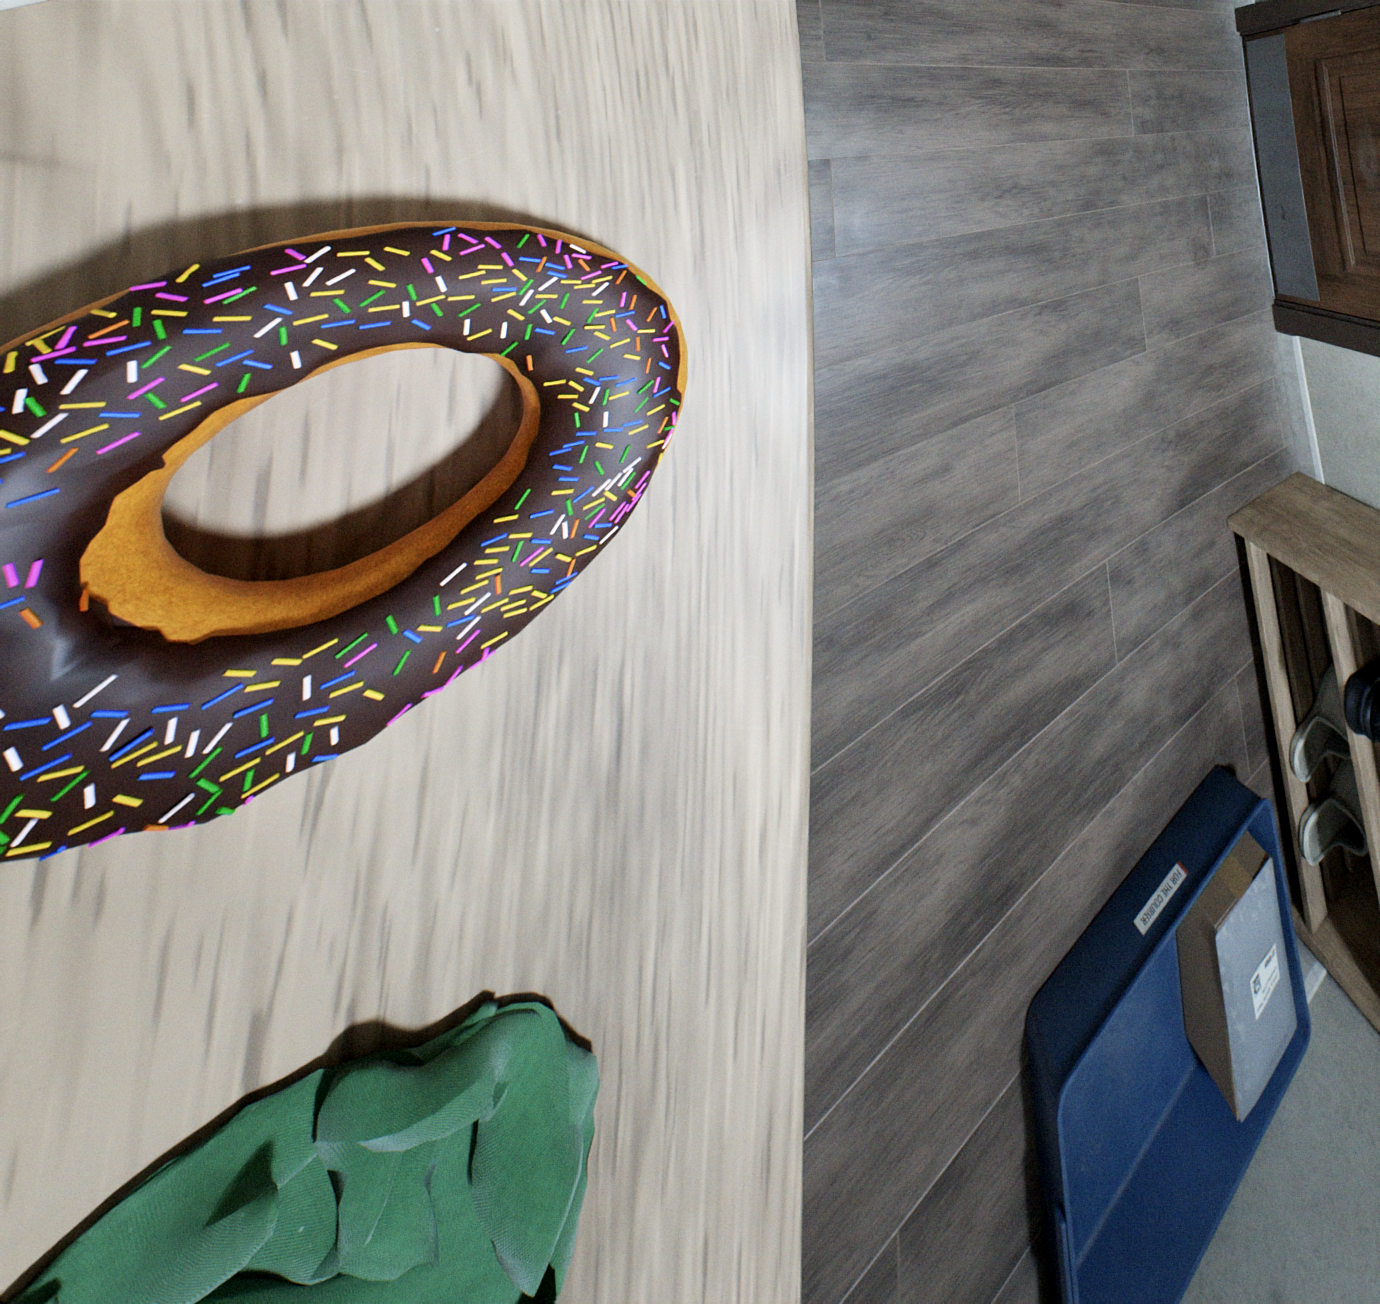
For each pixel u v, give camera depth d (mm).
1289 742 1512
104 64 143
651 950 180
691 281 191
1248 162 1799
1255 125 1804
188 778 122
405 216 161
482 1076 156
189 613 127
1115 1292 1153
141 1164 140
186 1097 143
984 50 1290
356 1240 147
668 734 183
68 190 140
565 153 178
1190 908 1236
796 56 215
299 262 130
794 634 201
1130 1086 1256
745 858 192
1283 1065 1334
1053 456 1288
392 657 133
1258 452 1665
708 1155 185
